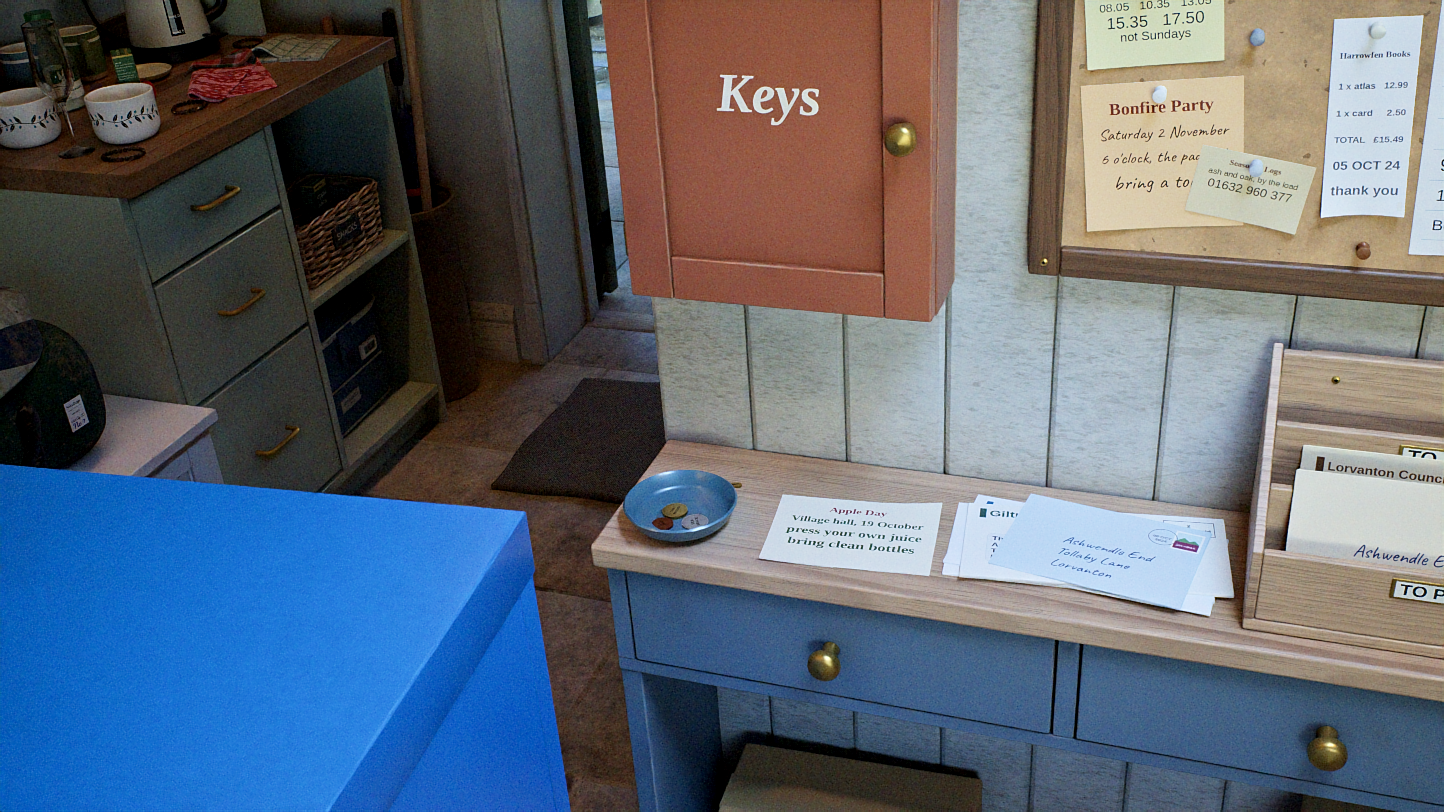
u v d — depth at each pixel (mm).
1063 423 1281
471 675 1043
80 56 2726
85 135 2457
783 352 1343
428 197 3202
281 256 2697
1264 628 1114
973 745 1502
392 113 3222
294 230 2725
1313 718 1125
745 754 1551
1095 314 1220
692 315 1357
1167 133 1110
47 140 2418
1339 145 1071
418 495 3071
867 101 1104
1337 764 1101
